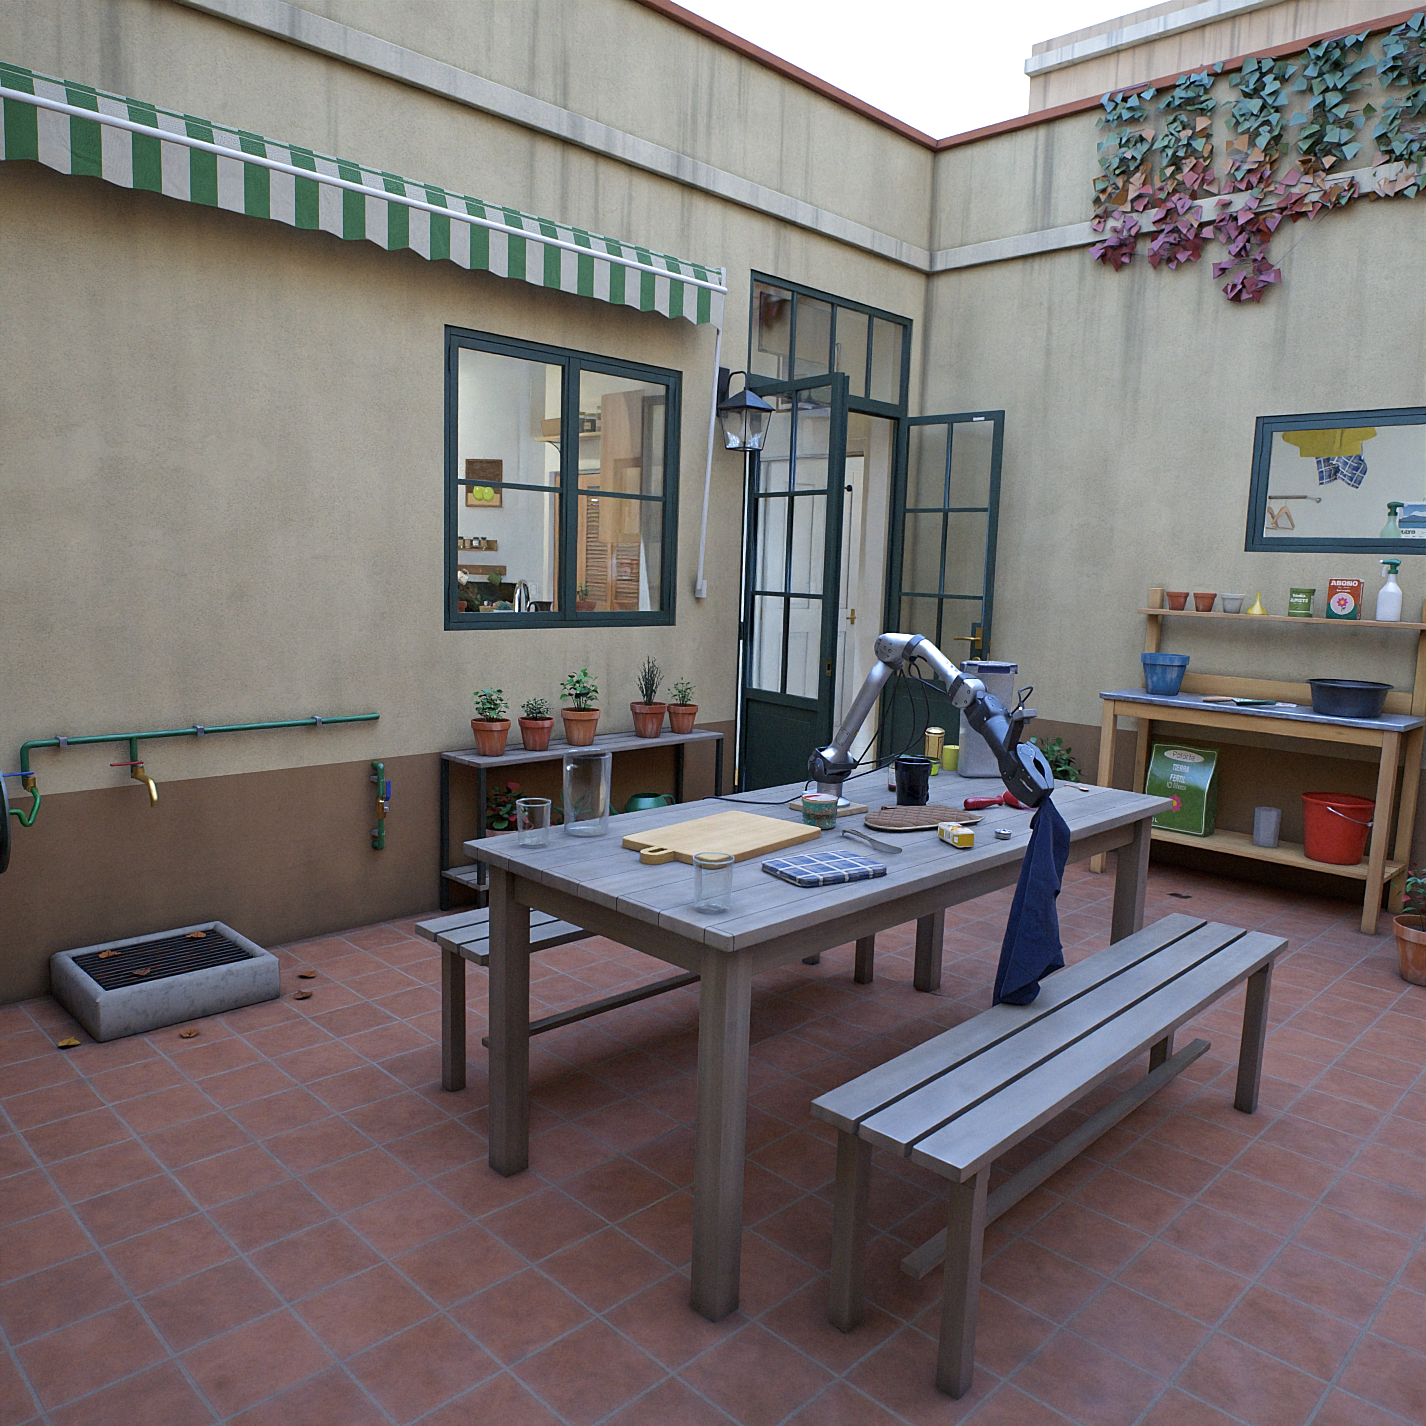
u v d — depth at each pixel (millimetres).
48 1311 1948
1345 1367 1912
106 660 3349
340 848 3974
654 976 3675
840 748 2748
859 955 3666
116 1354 1851
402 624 4046
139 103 3127
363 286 3784
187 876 3598
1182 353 5126
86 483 3251
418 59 3781
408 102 3816
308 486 3733
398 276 3871
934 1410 1794
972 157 5809
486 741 4140
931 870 2275
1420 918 3924
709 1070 1946
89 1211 2253
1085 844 2870
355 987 3493
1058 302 5536
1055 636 5687
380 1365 1854
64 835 3321
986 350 5840
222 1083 2827
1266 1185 2498
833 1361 1901
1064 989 2451
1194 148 5000
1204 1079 3030
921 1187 2457
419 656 4111
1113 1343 1964
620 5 4396
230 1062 2946
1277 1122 2796
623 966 3757
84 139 3007
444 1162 2495
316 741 3862
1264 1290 2122
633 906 1996
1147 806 2985
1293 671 4891
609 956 3848
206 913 3657
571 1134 2639
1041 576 5717
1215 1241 2279
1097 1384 1861
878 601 6309
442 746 4227
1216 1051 3214
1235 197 4869
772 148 5093
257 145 3363
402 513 3992
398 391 3924
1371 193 4506
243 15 3360
